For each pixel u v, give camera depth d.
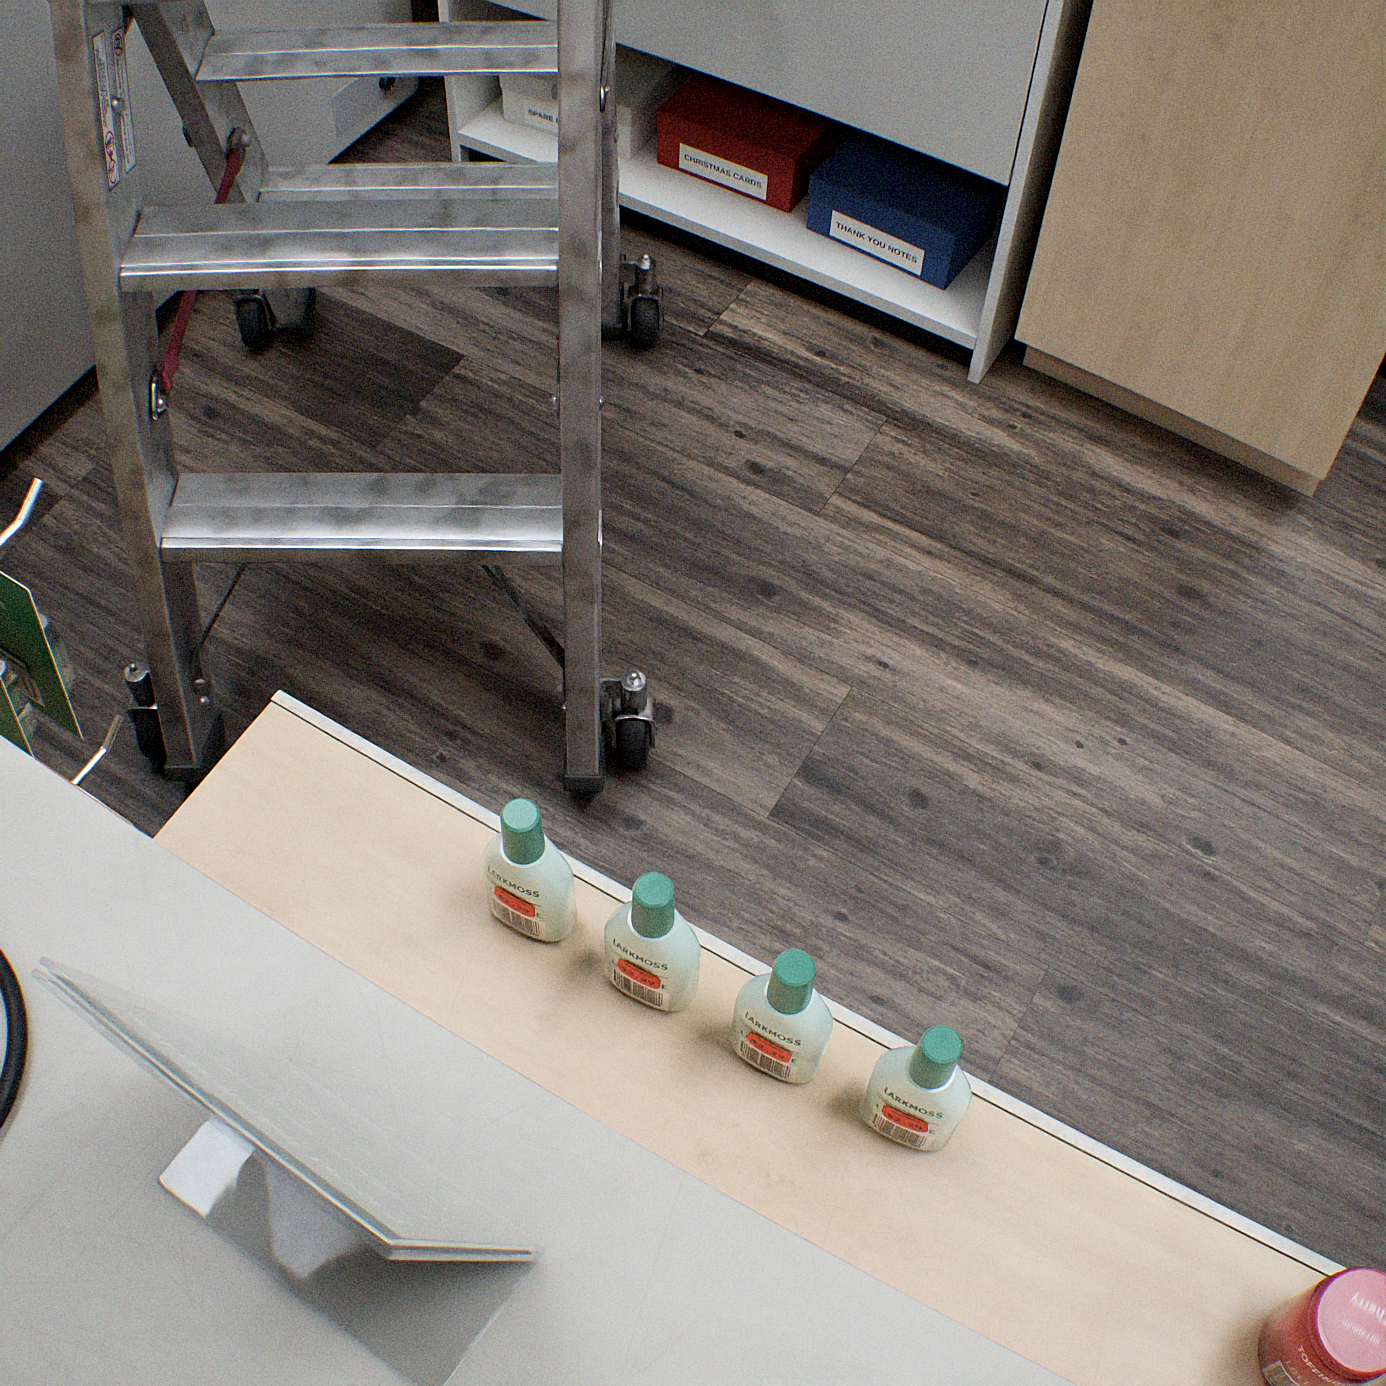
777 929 1.467
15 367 1.689
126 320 1.221
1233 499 1.791
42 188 1.591
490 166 1.649
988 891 1.494
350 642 1.641
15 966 0.445
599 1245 0.406
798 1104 0.619
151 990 0.443
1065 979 1.442
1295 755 1.589
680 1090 0.621
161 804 1.523
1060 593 1.702
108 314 1.205
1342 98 1.327
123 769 1.545
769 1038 0.593
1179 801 1.555
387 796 0.695
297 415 1.826
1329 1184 1.325
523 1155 0.420
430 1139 0.421
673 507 1.756
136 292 1.241
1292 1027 1.415
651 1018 0.639
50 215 1.623
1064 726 1.603
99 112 1.117
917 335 1.904
